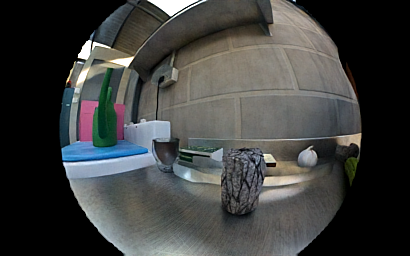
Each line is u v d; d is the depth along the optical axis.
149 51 0.380
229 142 0.271
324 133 0.142
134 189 0.091
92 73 0.384
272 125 0.236
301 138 0.190
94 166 0.080
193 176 0.143
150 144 0.271
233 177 0.068
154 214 0.059
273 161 0.159
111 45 0.527
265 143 0.224
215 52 0.318
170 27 0.248
